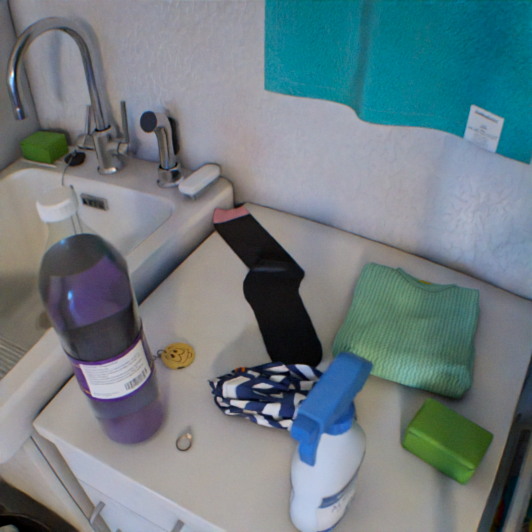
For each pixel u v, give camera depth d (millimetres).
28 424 670
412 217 790
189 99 803
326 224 886
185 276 806
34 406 667
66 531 1067
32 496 969
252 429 648
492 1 432
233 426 651
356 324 697
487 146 561
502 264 768
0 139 929
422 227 795
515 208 685
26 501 1068
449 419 601
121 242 1001
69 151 931
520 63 460
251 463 622
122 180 909
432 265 824
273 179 863
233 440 640
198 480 610
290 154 807
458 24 472
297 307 761
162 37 722
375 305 719
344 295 780
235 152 853
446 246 799
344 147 750
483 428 595
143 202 890
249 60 699
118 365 519
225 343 726
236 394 630
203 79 760
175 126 823
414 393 679
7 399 627
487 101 520
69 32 678
